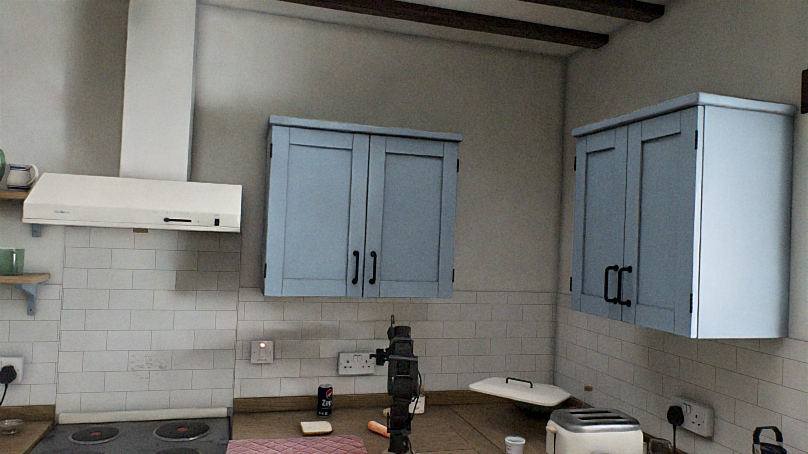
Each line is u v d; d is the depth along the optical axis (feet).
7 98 6.937
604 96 8.064
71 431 6.739
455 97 8.550
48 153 7.053
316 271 6.916
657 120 5.452
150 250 7.339
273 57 7.817
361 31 8.162
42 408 6.955
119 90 7.281
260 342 7.626
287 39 7.872
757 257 5.132
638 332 7.118
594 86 8.305
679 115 5.181
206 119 7.569
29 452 6.187
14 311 6.912
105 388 7.179
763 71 5.613
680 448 6.370
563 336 8.720
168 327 7.389
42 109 7.039
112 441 6.483
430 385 8.369
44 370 6.994
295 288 6.817
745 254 5.095
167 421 7.229
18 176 6.528
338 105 8.059
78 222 5.681
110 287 7.206
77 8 7.157
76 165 7.137
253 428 7.030
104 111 7.231
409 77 8.354
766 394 5.384
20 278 6.376
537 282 8.899
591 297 6.322
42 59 7.045
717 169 5.019
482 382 7.331
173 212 5.926
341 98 8.072
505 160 8.768
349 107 8.103
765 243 5.159
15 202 6.949
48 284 7.021
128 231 7.269
